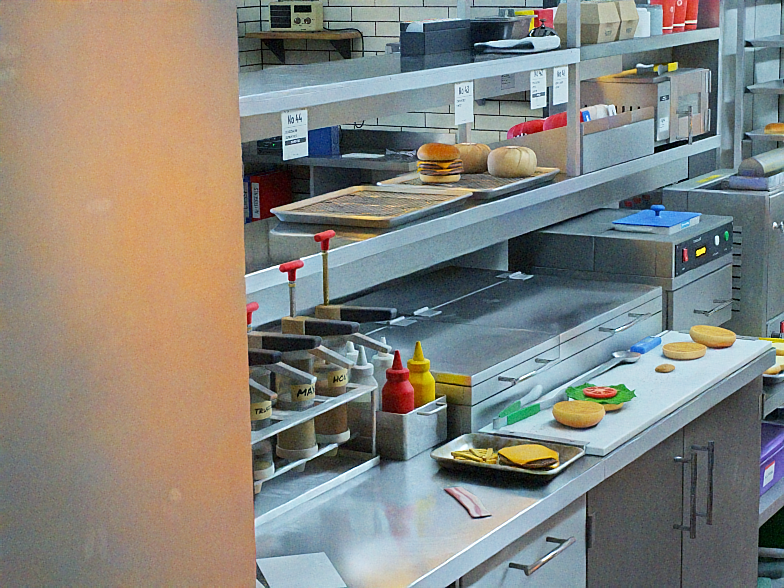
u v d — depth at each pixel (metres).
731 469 3.721
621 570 3.218
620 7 4.355
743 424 3.765
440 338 3.442
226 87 2.051
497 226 4.037
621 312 3.731
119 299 1.913
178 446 2.031
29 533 1.817
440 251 3.806
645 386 3.453
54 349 1.826
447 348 3.356
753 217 4.489
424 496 2.843
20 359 1.782
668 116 4.647
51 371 1.825
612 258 4.178
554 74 3.981
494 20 4.174
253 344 2.742
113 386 1.917
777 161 4.634
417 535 2.656
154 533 2.005
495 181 3.996
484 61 3.689
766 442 4.287
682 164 5.040
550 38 3.973
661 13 4.591
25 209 1.769
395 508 2.785
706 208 4.550
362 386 3.004
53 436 1.837
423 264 3.745
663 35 4.562
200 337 2.050
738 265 4.533
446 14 7.421
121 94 1.885
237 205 2.092
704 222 4.355
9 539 1.791
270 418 2.814
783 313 4.684
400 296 3.859
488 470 2.942
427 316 3.640
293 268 2.845
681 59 4.999
